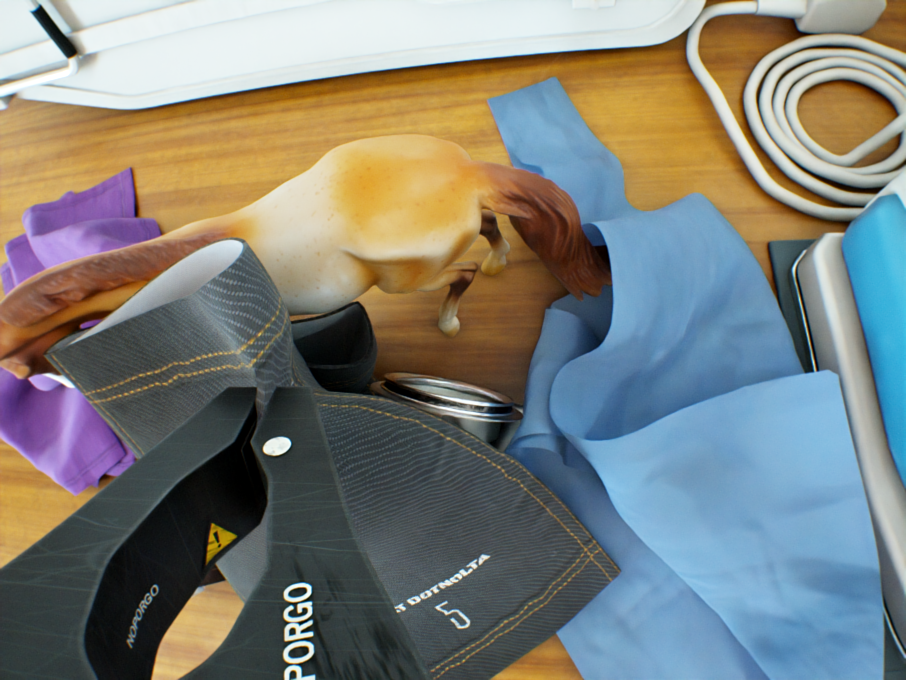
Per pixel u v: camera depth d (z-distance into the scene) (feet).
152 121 1.194
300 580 0.253
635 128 0.978
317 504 0.298
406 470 0.520
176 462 0.327
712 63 0.992
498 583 0.710
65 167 1.207
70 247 0.938
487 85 1.059
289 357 0.453
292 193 0.570
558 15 0.951
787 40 0.982
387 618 0.235
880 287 0.634
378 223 0.534
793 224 0.878
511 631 0.744
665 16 0.932
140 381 0.493
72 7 0.937
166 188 1.125
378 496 0.503
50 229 1.082
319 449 0.339
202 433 0.353
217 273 0.511
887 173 0.844
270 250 0.567
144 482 0.311
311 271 0.573
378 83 1.106
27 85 1.057
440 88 1.076
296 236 0.559
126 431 0.548
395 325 0.944
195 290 0.528
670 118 0.972
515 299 0.922
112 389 0.502
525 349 0.894
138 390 0.499
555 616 0.742
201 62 1.066
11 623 0.223
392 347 0.934
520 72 1.055
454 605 0.710
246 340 0.379
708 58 0.997
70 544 0.267
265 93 1.154
